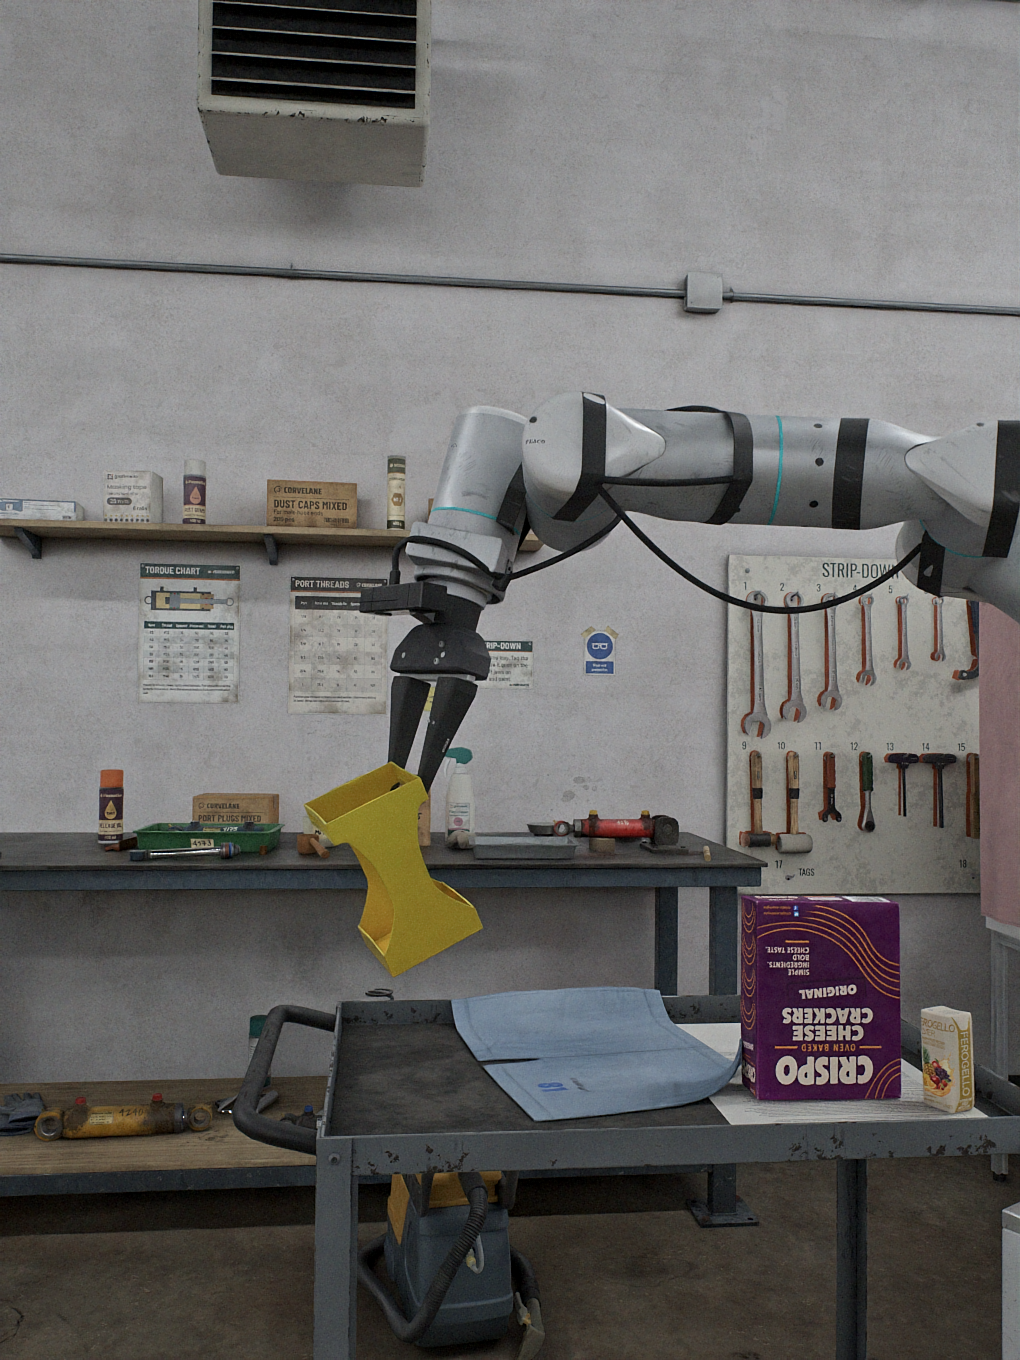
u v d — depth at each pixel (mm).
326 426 3597
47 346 3508
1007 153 3873
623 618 3688
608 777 3671
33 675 3481
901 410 3810
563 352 3687
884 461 1060
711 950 2962
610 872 2866
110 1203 2970
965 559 1109
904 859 3739
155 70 3564
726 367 3746
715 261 3750
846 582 3739
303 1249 2727
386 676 3597
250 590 3559
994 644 3178
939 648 3733
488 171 3673
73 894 3479
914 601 3763
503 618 3645
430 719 1159
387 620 3602
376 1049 1427
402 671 1233
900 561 1142
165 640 3524
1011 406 3853
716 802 3708
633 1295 2528
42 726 3481
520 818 3636
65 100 3531
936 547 1114
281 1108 3158
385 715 3597
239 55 2929
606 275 3709
